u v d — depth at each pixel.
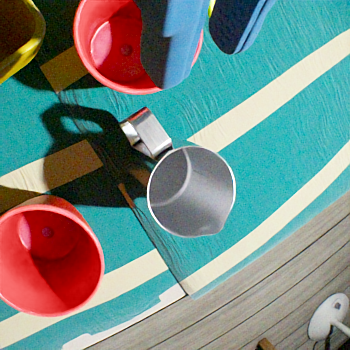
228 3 0.095
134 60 0.318
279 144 0.404
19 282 0.264
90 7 0.232
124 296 0.371
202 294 0.428
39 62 0.295
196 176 0.350
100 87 0.320
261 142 0.395
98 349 0.994
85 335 0.367
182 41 0.080
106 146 0.333
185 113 0.355
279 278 1.199
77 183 0.332
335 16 0.402
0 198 0.307
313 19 0.392
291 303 1.257
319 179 0.432
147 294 0.381
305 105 0.409
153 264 0.377
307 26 0.391
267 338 1.253
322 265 1.278
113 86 0.232
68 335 0.357
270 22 0.371
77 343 0.366
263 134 0.394
